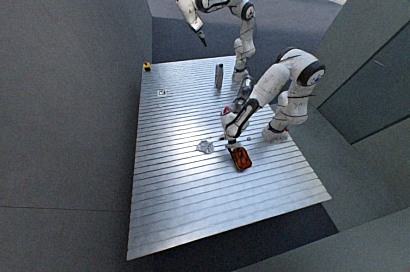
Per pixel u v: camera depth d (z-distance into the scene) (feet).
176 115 3.983
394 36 4.962
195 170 3.059
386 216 5.099
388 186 5.798
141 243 2.319
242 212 2.609
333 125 7.638
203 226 2.471
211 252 4.496
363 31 5.728
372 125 6.008
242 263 4.359
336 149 6.778
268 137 3.478
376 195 5.584
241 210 2.627
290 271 3.385
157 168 3.069
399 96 5.108
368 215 5.171
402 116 5.127
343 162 6.388
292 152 3.366
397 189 5.613
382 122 5.682
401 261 2.667
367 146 6.310
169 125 3.769
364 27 5.676
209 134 3.622
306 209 5.264
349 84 6.547
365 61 5.840
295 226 4.946
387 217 4.980
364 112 6.193
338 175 6.030
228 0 2.693
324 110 7.952
